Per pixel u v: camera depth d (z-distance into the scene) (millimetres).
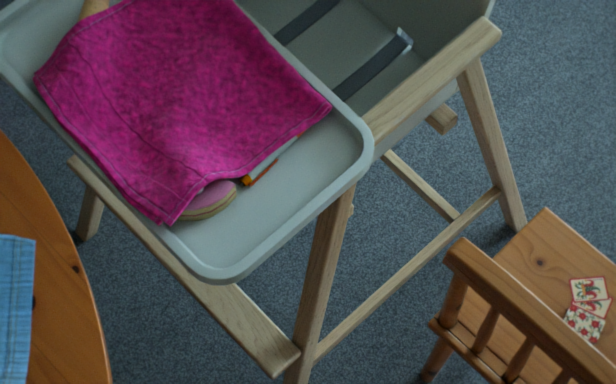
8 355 1283
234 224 1372
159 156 1378
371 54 1678
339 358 2076
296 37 1689
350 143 1416
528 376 1756
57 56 1421
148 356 2075
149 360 2072
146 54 1454
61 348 1293
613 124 2268
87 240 2163
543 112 2278
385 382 2059
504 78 2307
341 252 2157
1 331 1295
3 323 1300
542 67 2318
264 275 2138
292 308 2113
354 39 1688
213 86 1429
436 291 2128
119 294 2121
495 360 1766
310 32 1692
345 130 1423
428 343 2088
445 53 1477
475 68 1517
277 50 1444
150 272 2138
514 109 2280
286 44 1684
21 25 1479
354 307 2114
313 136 1419
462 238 1561
